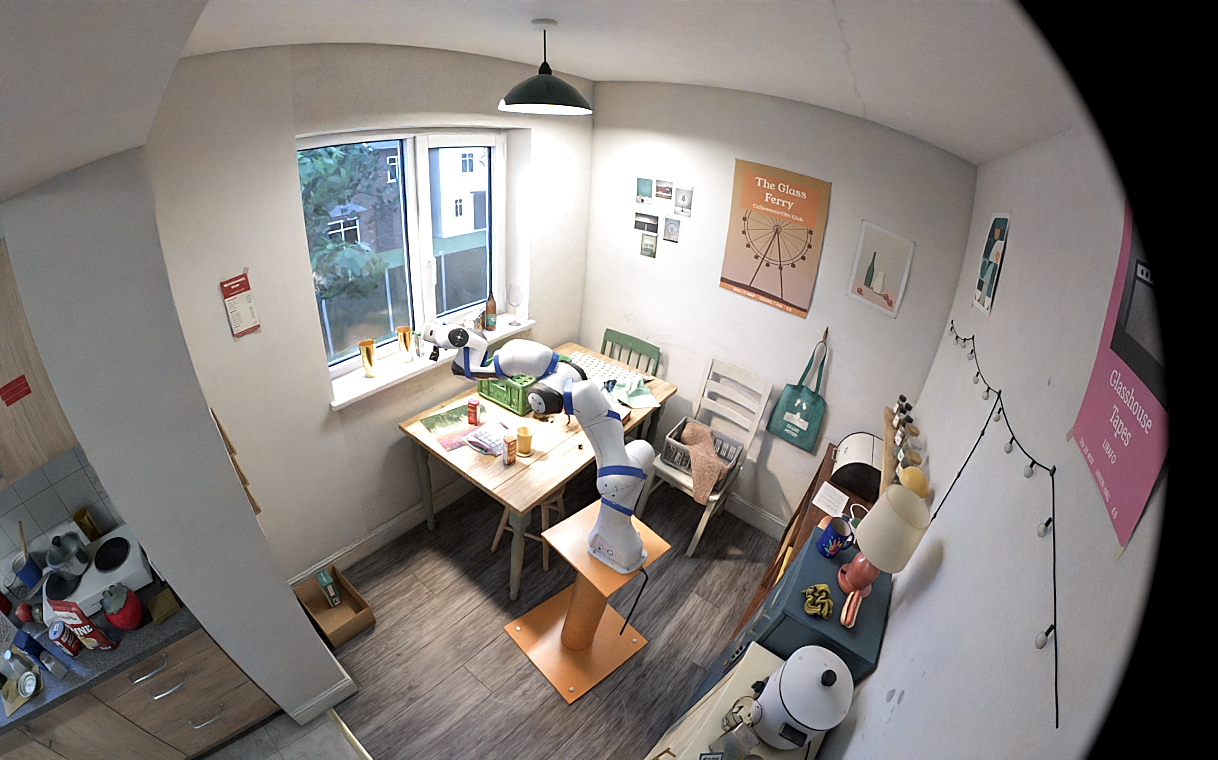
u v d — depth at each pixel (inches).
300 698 58.35
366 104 50.62
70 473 42.51
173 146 36.61
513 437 70.18
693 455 80.97
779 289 69.74
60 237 18.60
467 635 77.24
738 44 31.80
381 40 44.38
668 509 101.47
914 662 20.55
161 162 36.61
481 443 74.51
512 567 76.61
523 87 41.39
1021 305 16.94
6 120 4.75
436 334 62.62
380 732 61.18
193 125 36.89
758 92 52.48
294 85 42.51
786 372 75.69
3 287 22.23
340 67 44.91
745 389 84.83
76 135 10.38
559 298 101.53
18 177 11.02
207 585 39.37
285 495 72.01
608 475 48.05
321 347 65.39
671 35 35.54
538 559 91.57
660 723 59.96
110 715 35.29
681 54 42.93
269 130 43.97
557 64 62.58
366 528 89.84
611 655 71.69
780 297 70.24
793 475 82.18
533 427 80.30
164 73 8.44
